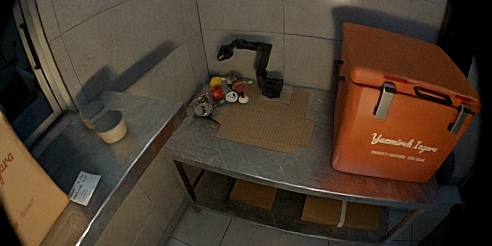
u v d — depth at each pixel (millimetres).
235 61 1211
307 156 790
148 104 542
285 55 1076
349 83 525
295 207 1116
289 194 1186
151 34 813
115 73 686
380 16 749
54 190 287
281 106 1026
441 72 427
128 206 826
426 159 518
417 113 449
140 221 907
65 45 472
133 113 520
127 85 753
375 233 889
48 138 478
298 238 1094
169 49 944
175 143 911
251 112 1014
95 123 438
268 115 986
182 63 1061
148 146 430
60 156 419
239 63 1210
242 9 998
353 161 657
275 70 1154
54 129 508
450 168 740
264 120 964
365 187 645
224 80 1257
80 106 569
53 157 418
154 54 859
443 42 576
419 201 539
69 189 345
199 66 1218
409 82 413
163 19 857
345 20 839
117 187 354
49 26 401
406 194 578
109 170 383
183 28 1005
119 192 359
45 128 498
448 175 745
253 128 933
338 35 899
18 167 216
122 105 554
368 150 602
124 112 528
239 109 1039
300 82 1141
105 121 466
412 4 632
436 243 616
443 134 437
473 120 725
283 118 961
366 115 530
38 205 249
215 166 803
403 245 871
